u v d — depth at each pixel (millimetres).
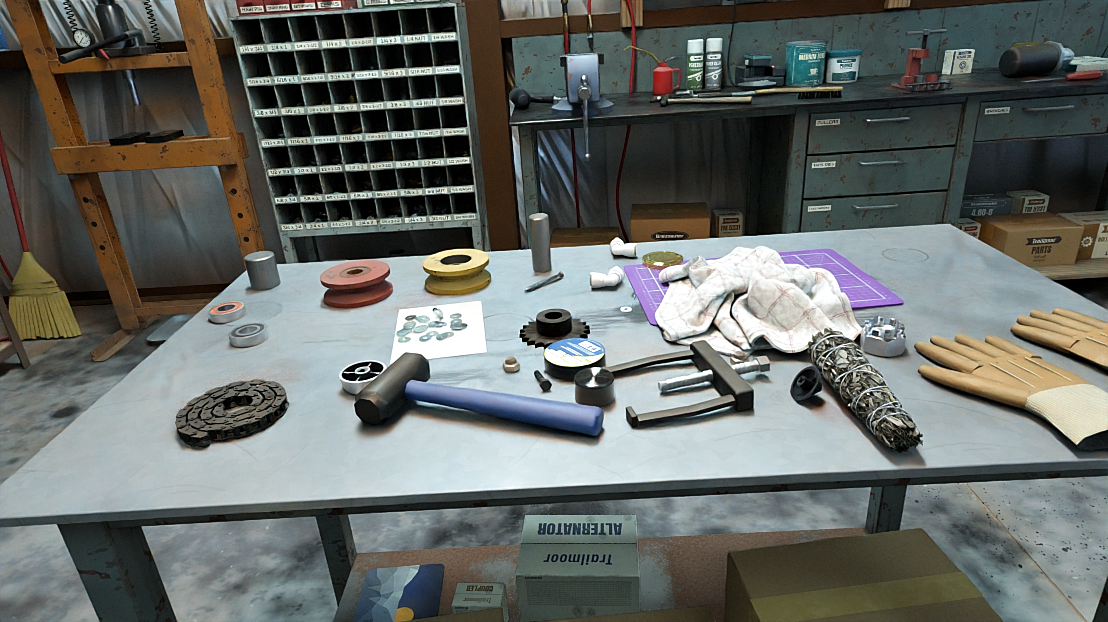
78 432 798
